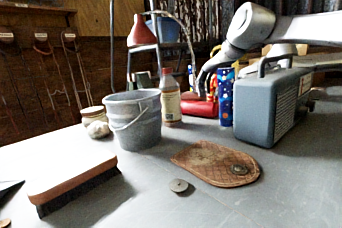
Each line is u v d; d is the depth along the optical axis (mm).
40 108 1583
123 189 316
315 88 827
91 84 1857
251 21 382
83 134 598
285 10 1225
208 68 533
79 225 254
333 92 766
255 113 377
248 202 261
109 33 1904
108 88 1990
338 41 284
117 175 358
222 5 1529
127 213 265
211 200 272
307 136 428
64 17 1604
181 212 256
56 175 306
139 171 363
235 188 290
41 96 1574
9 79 1414
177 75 1692
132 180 338
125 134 427
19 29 1393
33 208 295
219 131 507
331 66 584
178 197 285
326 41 302
